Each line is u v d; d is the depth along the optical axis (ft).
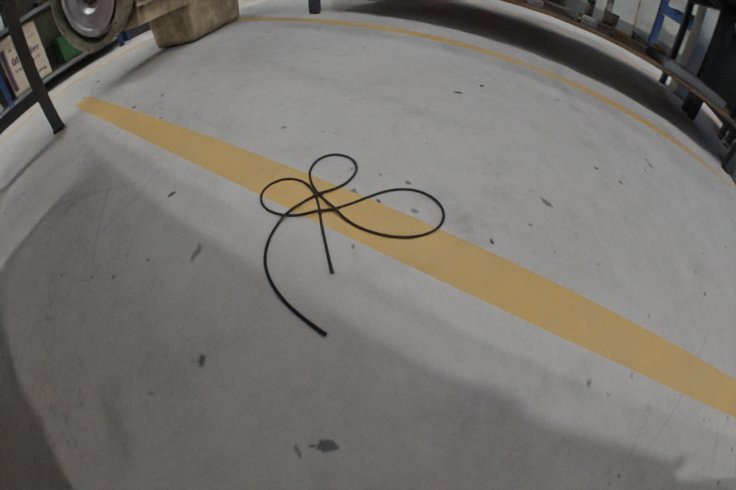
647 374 0.909
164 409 0.881
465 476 0.778
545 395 0.933
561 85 2.787
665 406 0.791
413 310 1.173
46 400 0.773
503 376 0.995
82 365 0.926
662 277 1.226
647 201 1.623
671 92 4.238
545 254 1.335
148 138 1.981
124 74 3.273
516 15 6.016
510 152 1.834
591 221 1.477
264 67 2.719
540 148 1.893
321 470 0.804
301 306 1.179
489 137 1.930
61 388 0.833
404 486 0.769
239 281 1.240
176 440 0.815
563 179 1.695
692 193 1.758
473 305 1.182
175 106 2.295
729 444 0.491
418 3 5.484
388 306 1.184
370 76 2.499
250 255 1.323
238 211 1.486
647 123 2.542
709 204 1.689
